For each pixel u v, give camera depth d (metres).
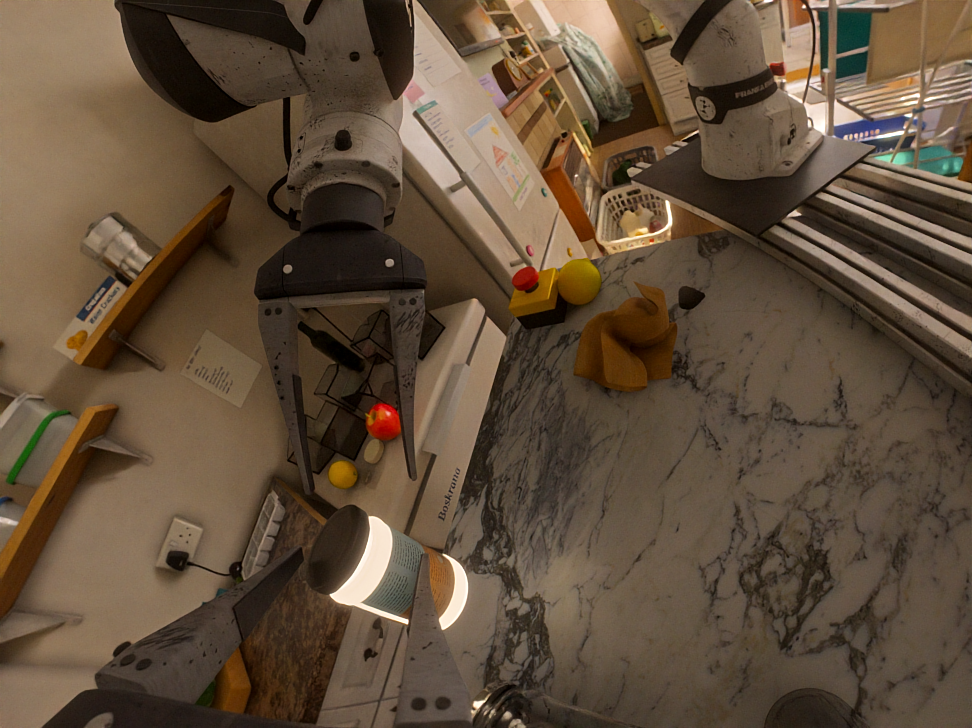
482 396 0.758
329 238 0.169
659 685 0.157
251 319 0.781
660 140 2.391
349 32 0.108
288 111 0.154
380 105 0.173
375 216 0.185
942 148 0.619
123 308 0.388
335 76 0.135
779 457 0.207
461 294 0.947
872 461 0.152
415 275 0.191
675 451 0.271
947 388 0.128
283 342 0.159
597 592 0.234
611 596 0.225
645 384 0.307
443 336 0.741
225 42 0.087
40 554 0.264
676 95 1.946
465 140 0.705
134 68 0.399
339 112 0.157
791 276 0.277
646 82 2.228
